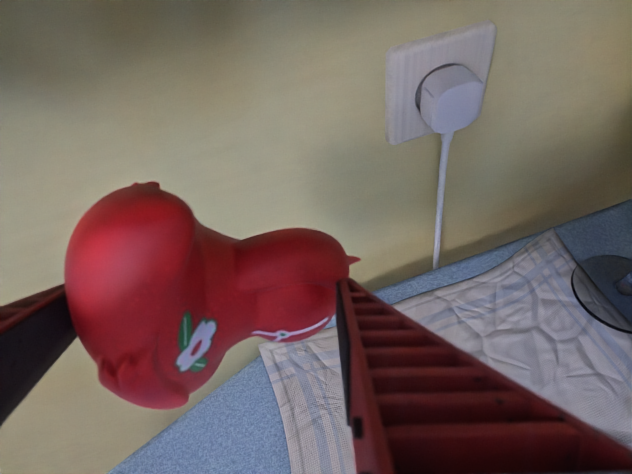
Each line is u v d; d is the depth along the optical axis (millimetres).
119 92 266
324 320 159
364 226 429
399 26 293
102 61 250
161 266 121
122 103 271
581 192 511
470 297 412
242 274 147
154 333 125
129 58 254
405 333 107
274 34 271
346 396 107
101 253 121
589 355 368
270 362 395
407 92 321
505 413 80
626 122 444
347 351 104
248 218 373
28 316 123
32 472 574
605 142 457
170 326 128
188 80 274
